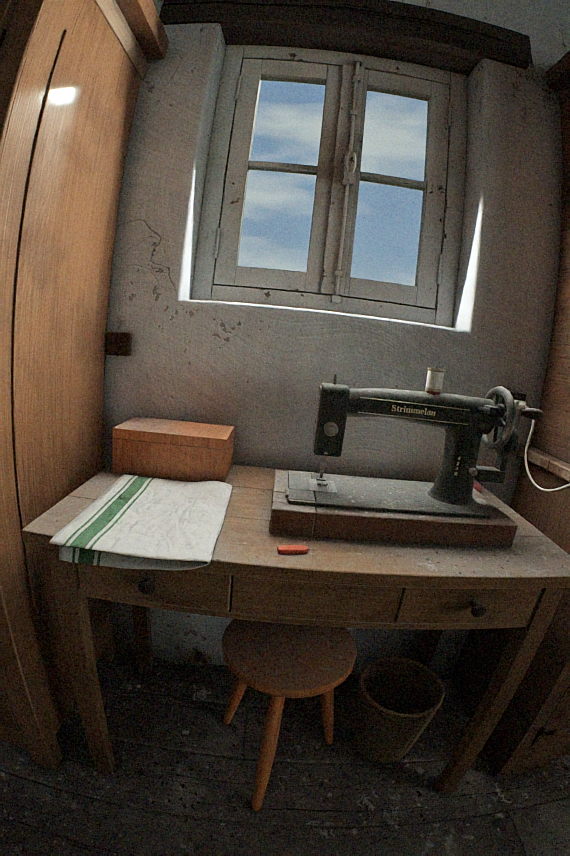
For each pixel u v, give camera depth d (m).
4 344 0.606
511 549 0.705
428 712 0.837
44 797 0.683
